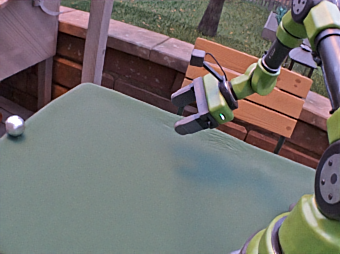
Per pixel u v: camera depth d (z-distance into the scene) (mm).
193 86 621
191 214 554
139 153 666
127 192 564
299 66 4428
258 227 559
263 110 1043
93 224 486
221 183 644
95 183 563
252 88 559
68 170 573
